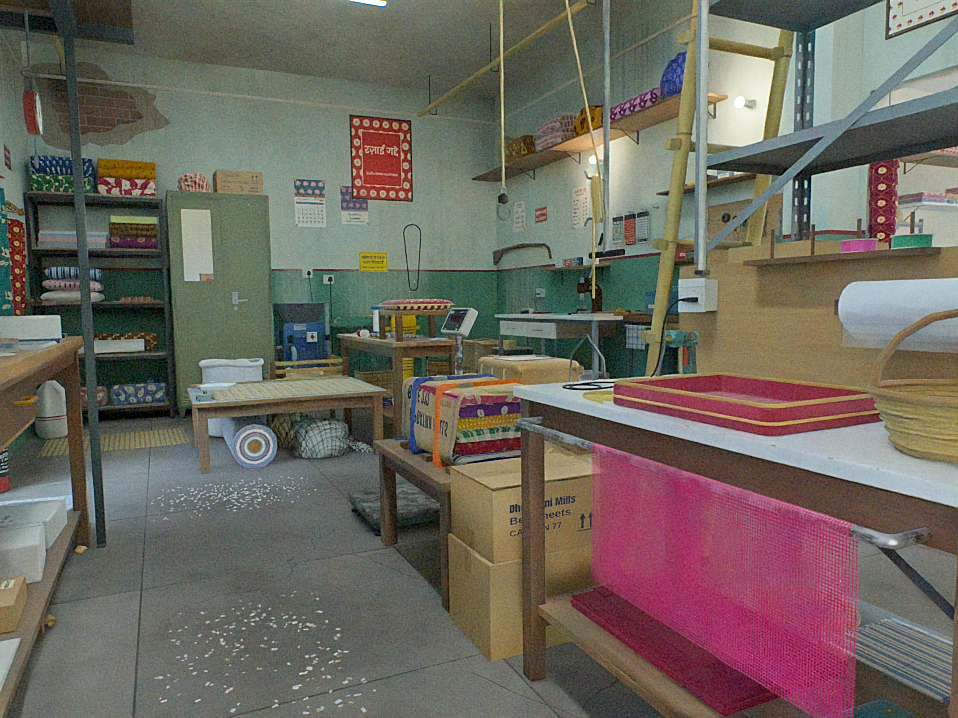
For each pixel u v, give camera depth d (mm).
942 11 3271
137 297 6069
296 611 2181
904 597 2213
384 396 5545
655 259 5256
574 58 6110
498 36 5791
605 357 5913
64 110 5886
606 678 1767
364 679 1778
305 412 4724
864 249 1381
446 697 1693
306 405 4199
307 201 6793
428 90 7232
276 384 4752
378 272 7149
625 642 1535
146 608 2219
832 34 3557
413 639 1988
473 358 7292
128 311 6204
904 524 852
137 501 3441
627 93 5461
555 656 1880
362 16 5344
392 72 6653
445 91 7280
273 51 6053
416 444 2514
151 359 6312
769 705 1302
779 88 2079
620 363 5724
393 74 6712
